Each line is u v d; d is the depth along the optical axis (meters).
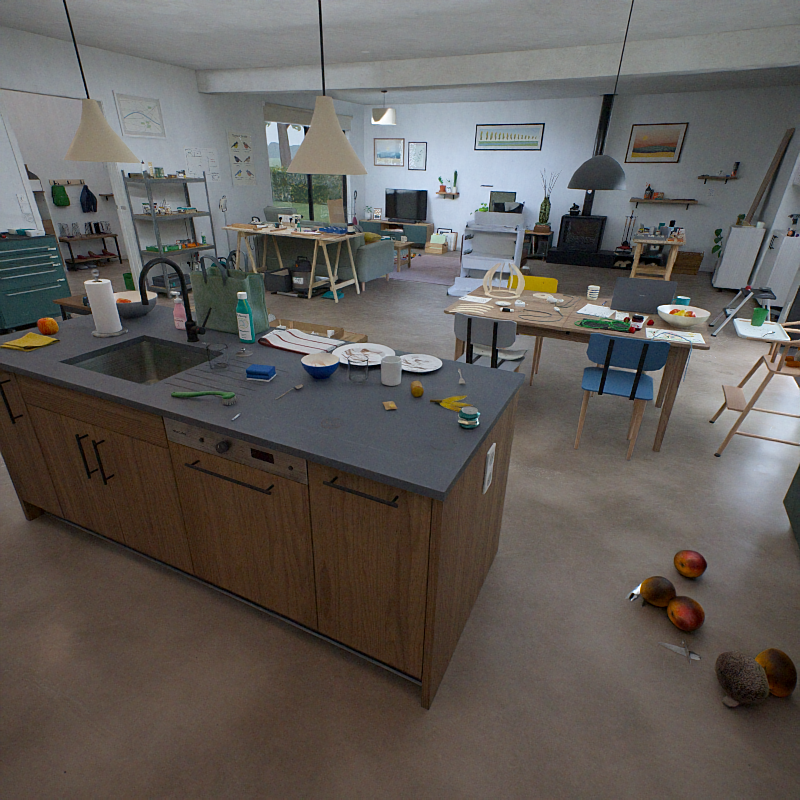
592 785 1.522
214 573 1.975
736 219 8.239
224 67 6.297
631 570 2.300
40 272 4.935
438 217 10.332
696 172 8.229
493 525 2.134
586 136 8.684
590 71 4.757
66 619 2.015
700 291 7.322
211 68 6.414
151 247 6.271
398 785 1.506
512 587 2.189
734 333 5.538
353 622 1.701
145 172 5.783
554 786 1.516
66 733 1.634
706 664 1.890
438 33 4.297
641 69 4.594
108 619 2.014
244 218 7.838
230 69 6.355
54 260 5.060
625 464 3.103
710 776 1.559
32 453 2.241
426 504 1.354
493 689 1.773
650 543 2.466
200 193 7.012
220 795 1.480
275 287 6.877
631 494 2.824
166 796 1.479
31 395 2.051
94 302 2.250
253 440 1.529
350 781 1.513
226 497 1.747
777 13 3.797
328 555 1.623
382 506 1.430
